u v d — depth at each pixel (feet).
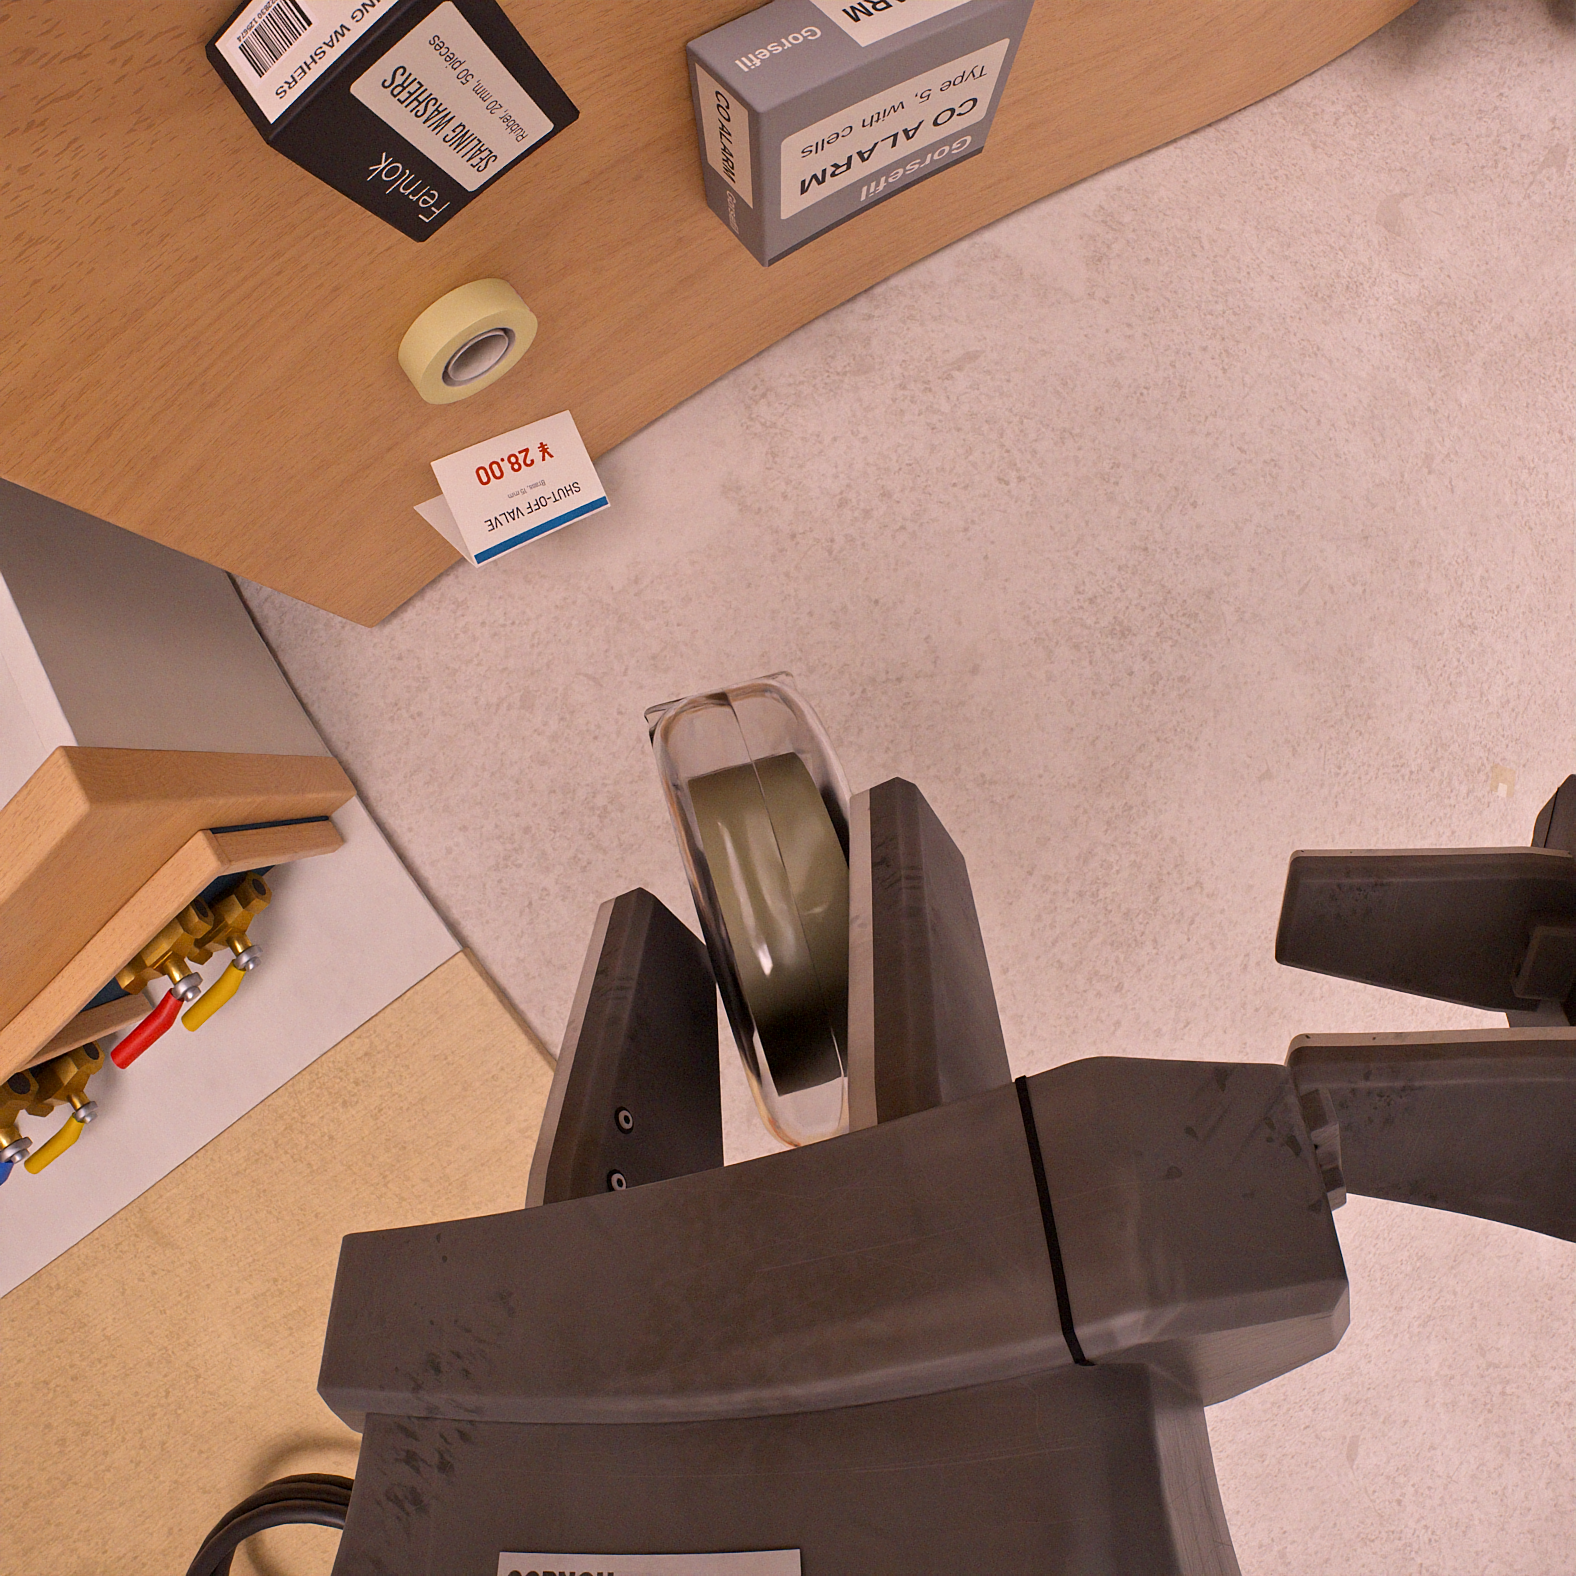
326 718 2.006
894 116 1.005
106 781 1.019
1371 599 2.151
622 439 1.958
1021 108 1.465
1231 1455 2.153
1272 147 2.142
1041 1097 0.231
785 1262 0.234
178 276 0.692
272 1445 1.923
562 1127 0.369
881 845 0.402
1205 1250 0.192
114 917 1.337
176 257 0.670
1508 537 2.187
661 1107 0.407
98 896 1.211
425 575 1.894
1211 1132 0.220
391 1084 1.952
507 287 1.114
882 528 2.075
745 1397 0.211
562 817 2.038
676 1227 0.259
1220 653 2.123
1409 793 2.160
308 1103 1.939
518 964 2.033
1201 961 2.123
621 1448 0.219
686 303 1.542
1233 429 2.126
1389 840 2.156
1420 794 2.163
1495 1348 2.208
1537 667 2.194
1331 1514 2.177
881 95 0.937
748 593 2.059
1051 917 2.100
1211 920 2.124
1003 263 2.091
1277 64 1.873
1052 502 2.098
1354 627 2.147
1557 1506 2.222
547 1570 0.196
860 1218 0.233
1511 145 2.195
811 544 2.067
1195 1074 0.234
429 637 2.019
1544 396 2.201
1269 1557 2.166
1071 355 2.101
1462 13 2.183
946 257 2.083
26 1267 1.881
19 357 0.631
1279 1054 2.139
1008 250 2.092
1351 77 2.161
